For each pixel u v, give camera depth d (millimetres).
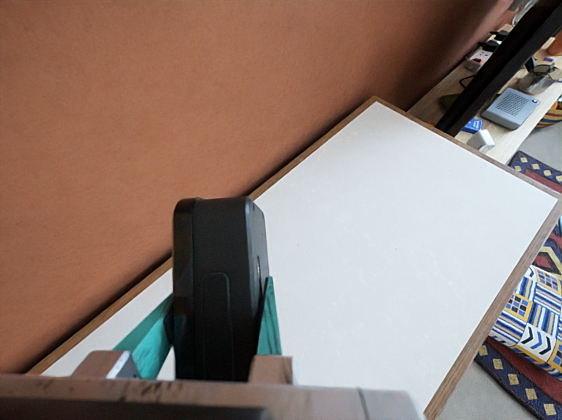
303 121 437
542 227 380
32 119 166
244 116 315
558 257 1098
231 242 104
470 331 318
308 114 433
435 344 313
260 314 100
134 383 55
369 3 342
